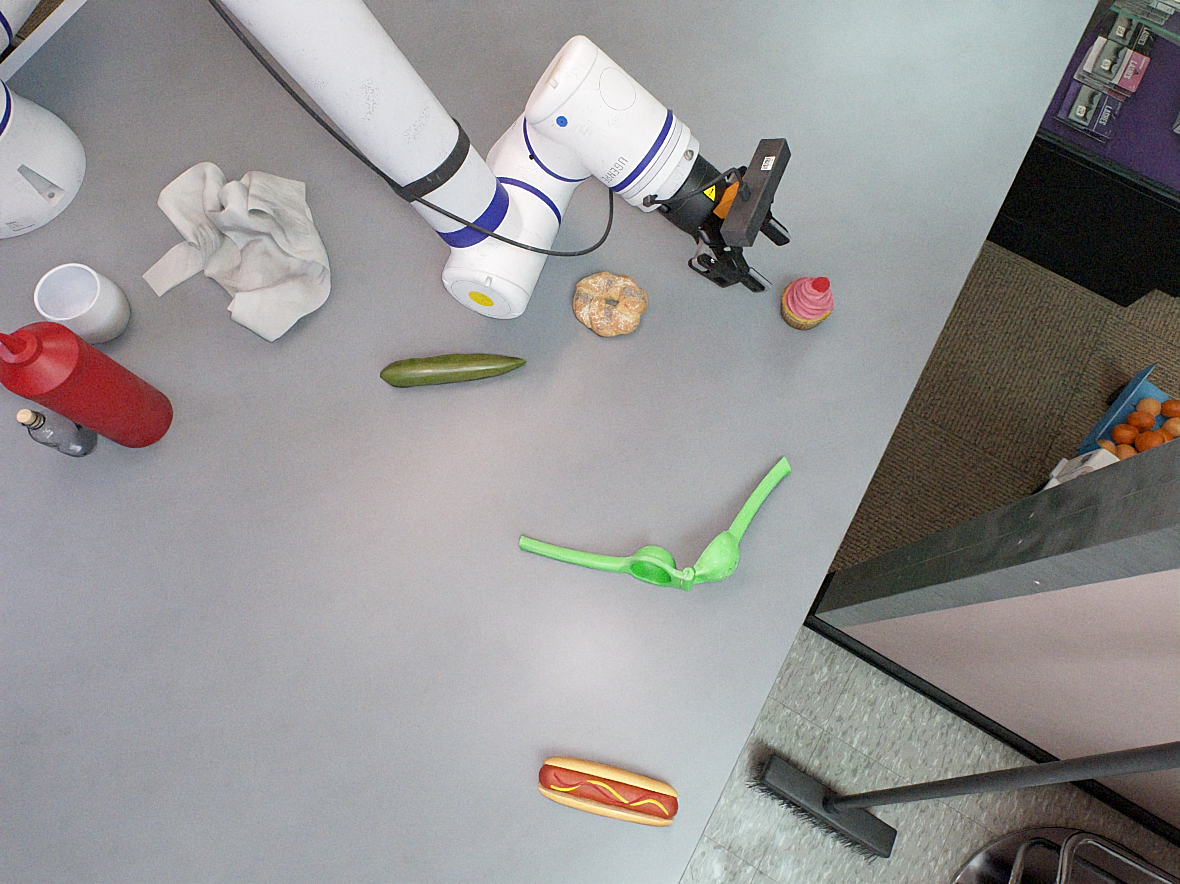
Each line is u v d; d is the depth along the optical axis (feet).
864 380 3.093
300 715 2.683
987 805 5.024
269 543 2.860
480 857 2.560
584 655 2.758
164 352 3.082
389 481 2.938
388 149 2.212
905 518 5.587
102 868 2.533
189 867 2.538
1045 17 3.665
